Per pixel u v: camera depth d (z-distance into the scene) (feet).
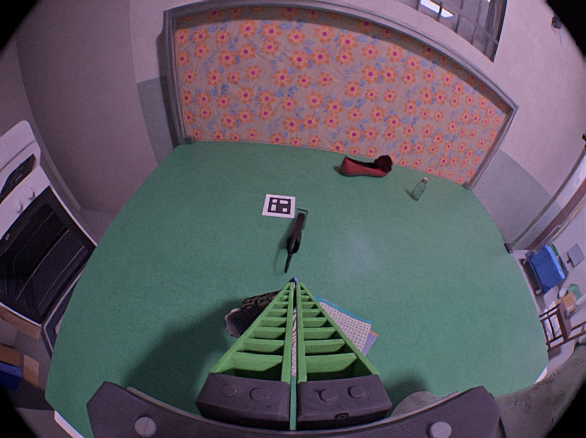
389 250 1.521
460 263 1.468
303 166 2.282
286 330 0.235
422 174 2.688
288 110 2.257
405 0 0.977
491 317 1.010
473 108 1.699
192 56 1.618
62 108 1.581
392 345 0.964
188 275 1.183
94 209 4.118
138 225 1.401
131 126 2.349
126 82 1.736
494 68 1.118
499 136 1.800
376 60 1.621
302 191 1.938
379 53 1.543
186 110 2.202
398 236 1.647
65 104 1.554
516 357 0.622
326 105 2.170
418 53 1.406
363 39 1.445
